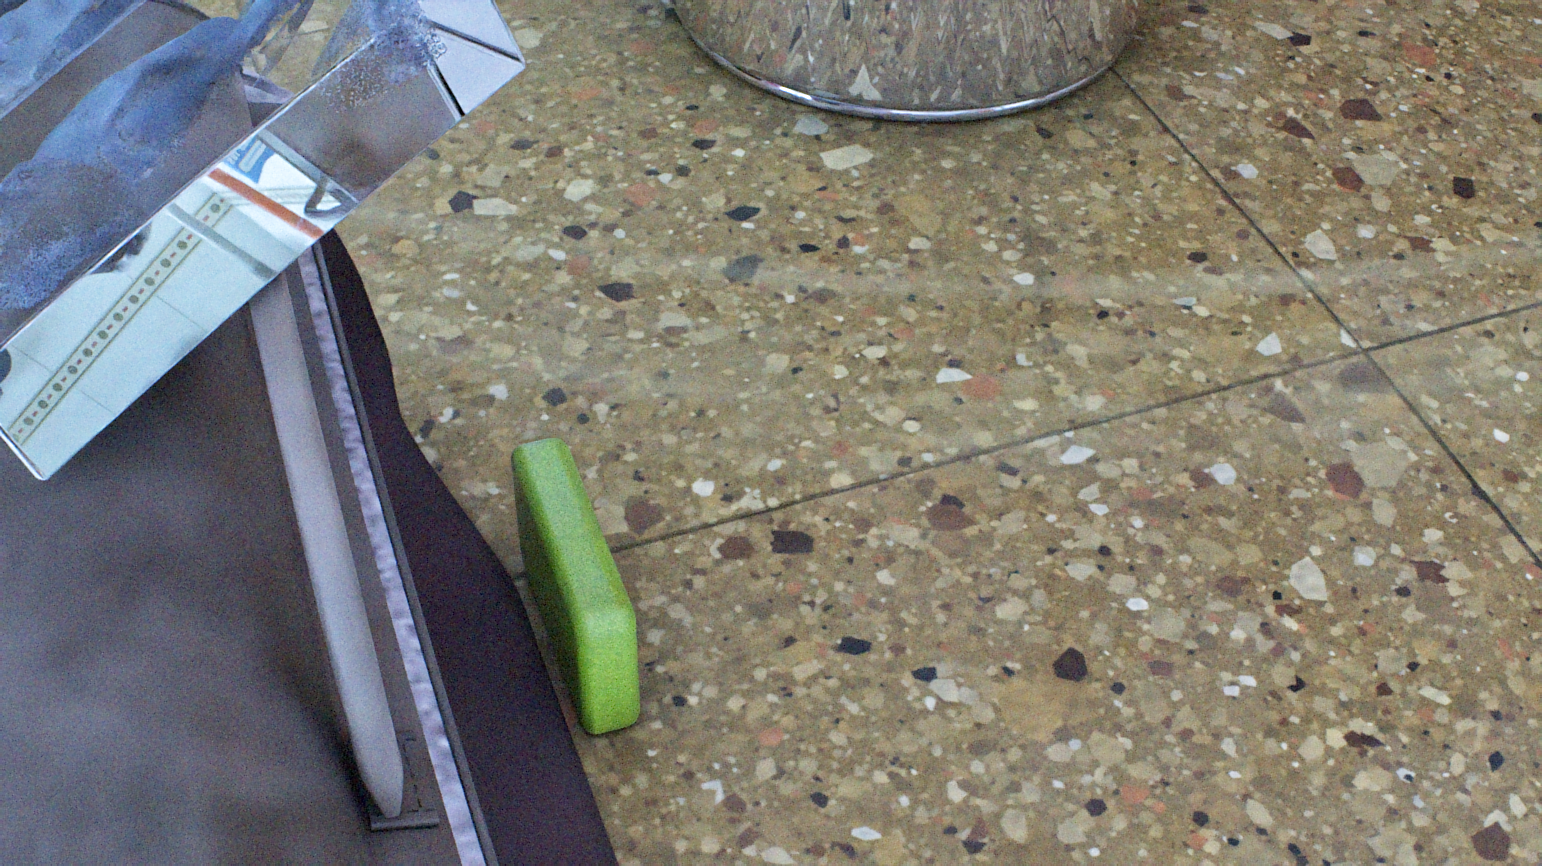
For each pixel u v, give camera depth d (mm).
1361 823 593
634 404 719
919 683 629
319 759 308
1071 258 788
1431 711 625
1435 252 803
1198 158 843
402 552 376
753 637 641
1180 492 694
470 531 666
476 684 620
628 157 829
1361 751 613
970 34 811
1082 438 713
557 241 786
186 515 329
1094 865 581
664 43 895
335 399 406
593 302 760
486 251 781
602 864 573
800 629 644
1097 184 826
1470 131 872
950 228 799
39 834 279
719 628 644
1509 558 676
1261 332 760
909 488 692
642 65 881
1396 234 810
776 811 592
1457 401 735
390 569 373
